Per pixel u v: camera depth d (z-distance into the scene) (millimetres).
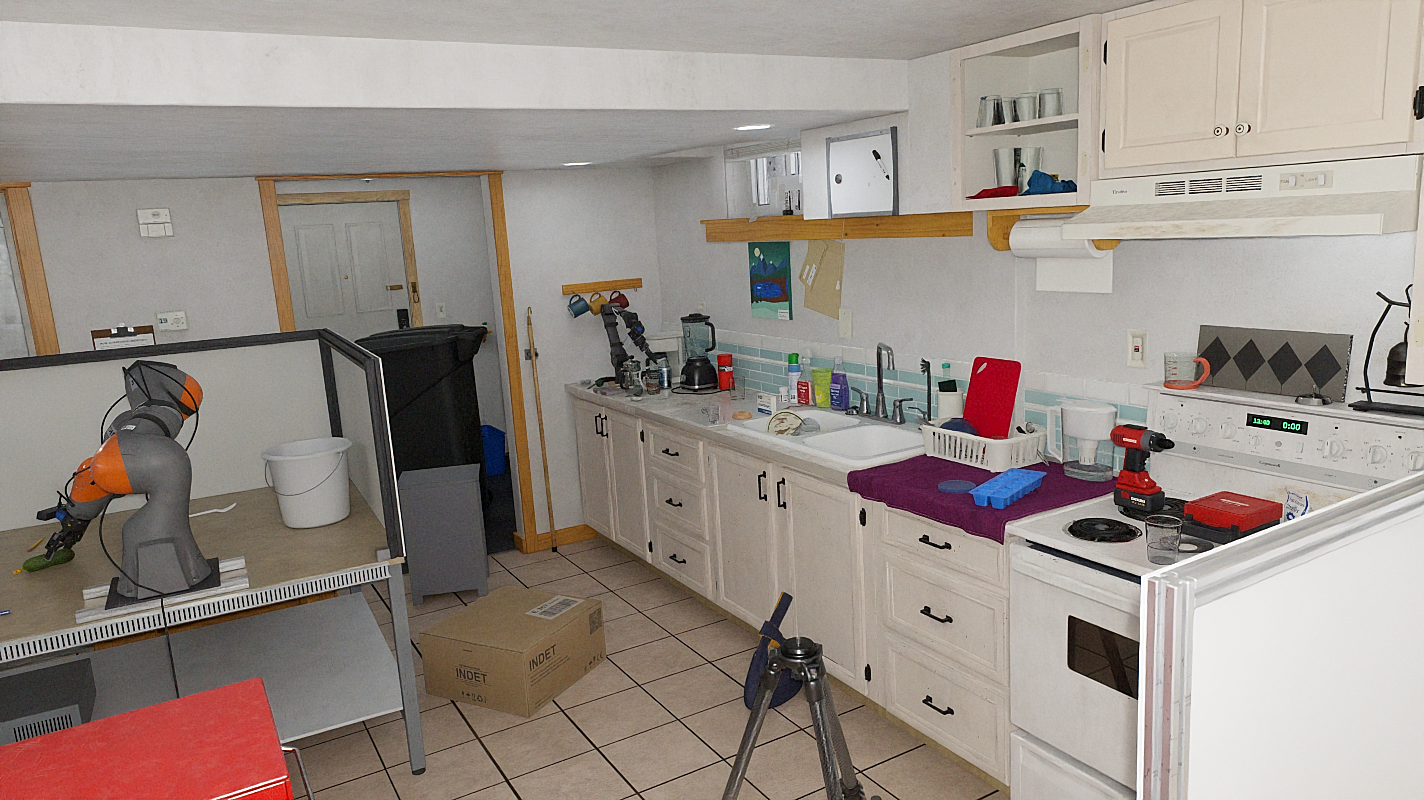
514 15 2094
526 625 3692
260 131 2631
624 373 5110
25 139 2533
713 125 3195
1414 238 2218
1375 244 2288
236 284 4394
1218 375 2639
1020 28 2631
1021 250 2840
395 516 3021
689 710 3494
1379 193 1954
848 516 3226
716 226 4825
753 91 2793
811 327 4285
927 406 3548
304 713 3166
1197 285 2684
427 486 4557
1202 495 2692
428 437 5623
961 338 3495
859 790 2829
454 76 2357
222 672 3510
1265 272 2518
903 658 3088
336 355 3900
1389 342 2293
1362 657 1150
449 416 5598
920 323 3671
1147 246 2798
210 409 3895
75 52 1971
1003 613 2662
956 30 2598
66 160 3145
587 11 2096
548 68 2474
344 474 3468
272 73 2156
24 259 3974
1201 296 2678
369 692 3282
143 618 2703
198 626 4489
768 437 3658
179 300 4288
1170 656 892
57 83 1963
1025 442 3113
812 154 3560
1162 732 912
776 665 2531
